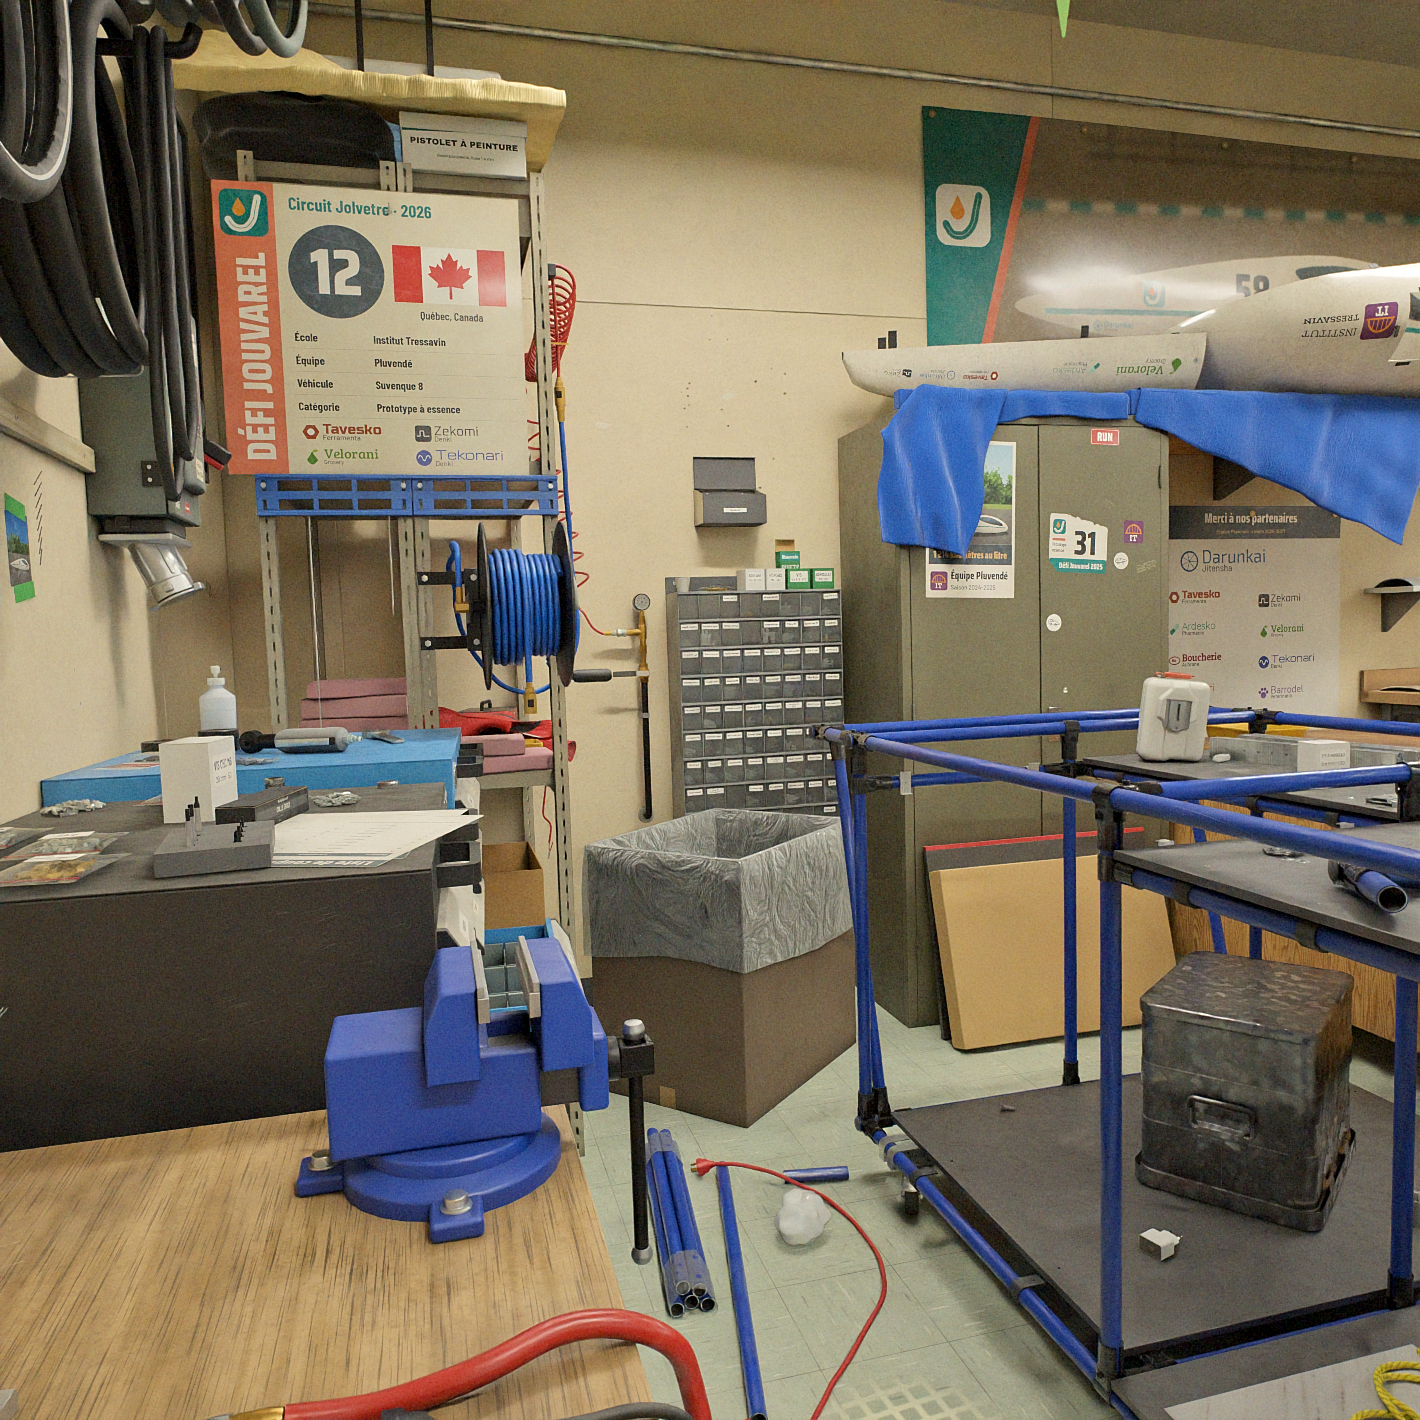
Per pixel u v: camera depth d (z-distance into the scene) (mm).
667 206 3348
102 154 1599
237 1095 958
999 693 3179
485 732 2790
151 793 1555
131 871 1011
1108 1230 1449
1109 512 3233
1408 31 3799
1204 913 3297
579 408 3318
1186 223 3820
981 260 3626
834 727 2461
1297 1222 1794
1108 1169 1442
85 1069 928
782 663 3369
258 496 2174
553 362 2745
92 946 923
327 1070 740
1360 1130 2136
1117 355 3321
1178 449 3755
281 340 2167
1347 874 1113
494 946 2221
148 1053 939
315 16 3052
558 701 2409
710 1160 2415
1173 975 2086
